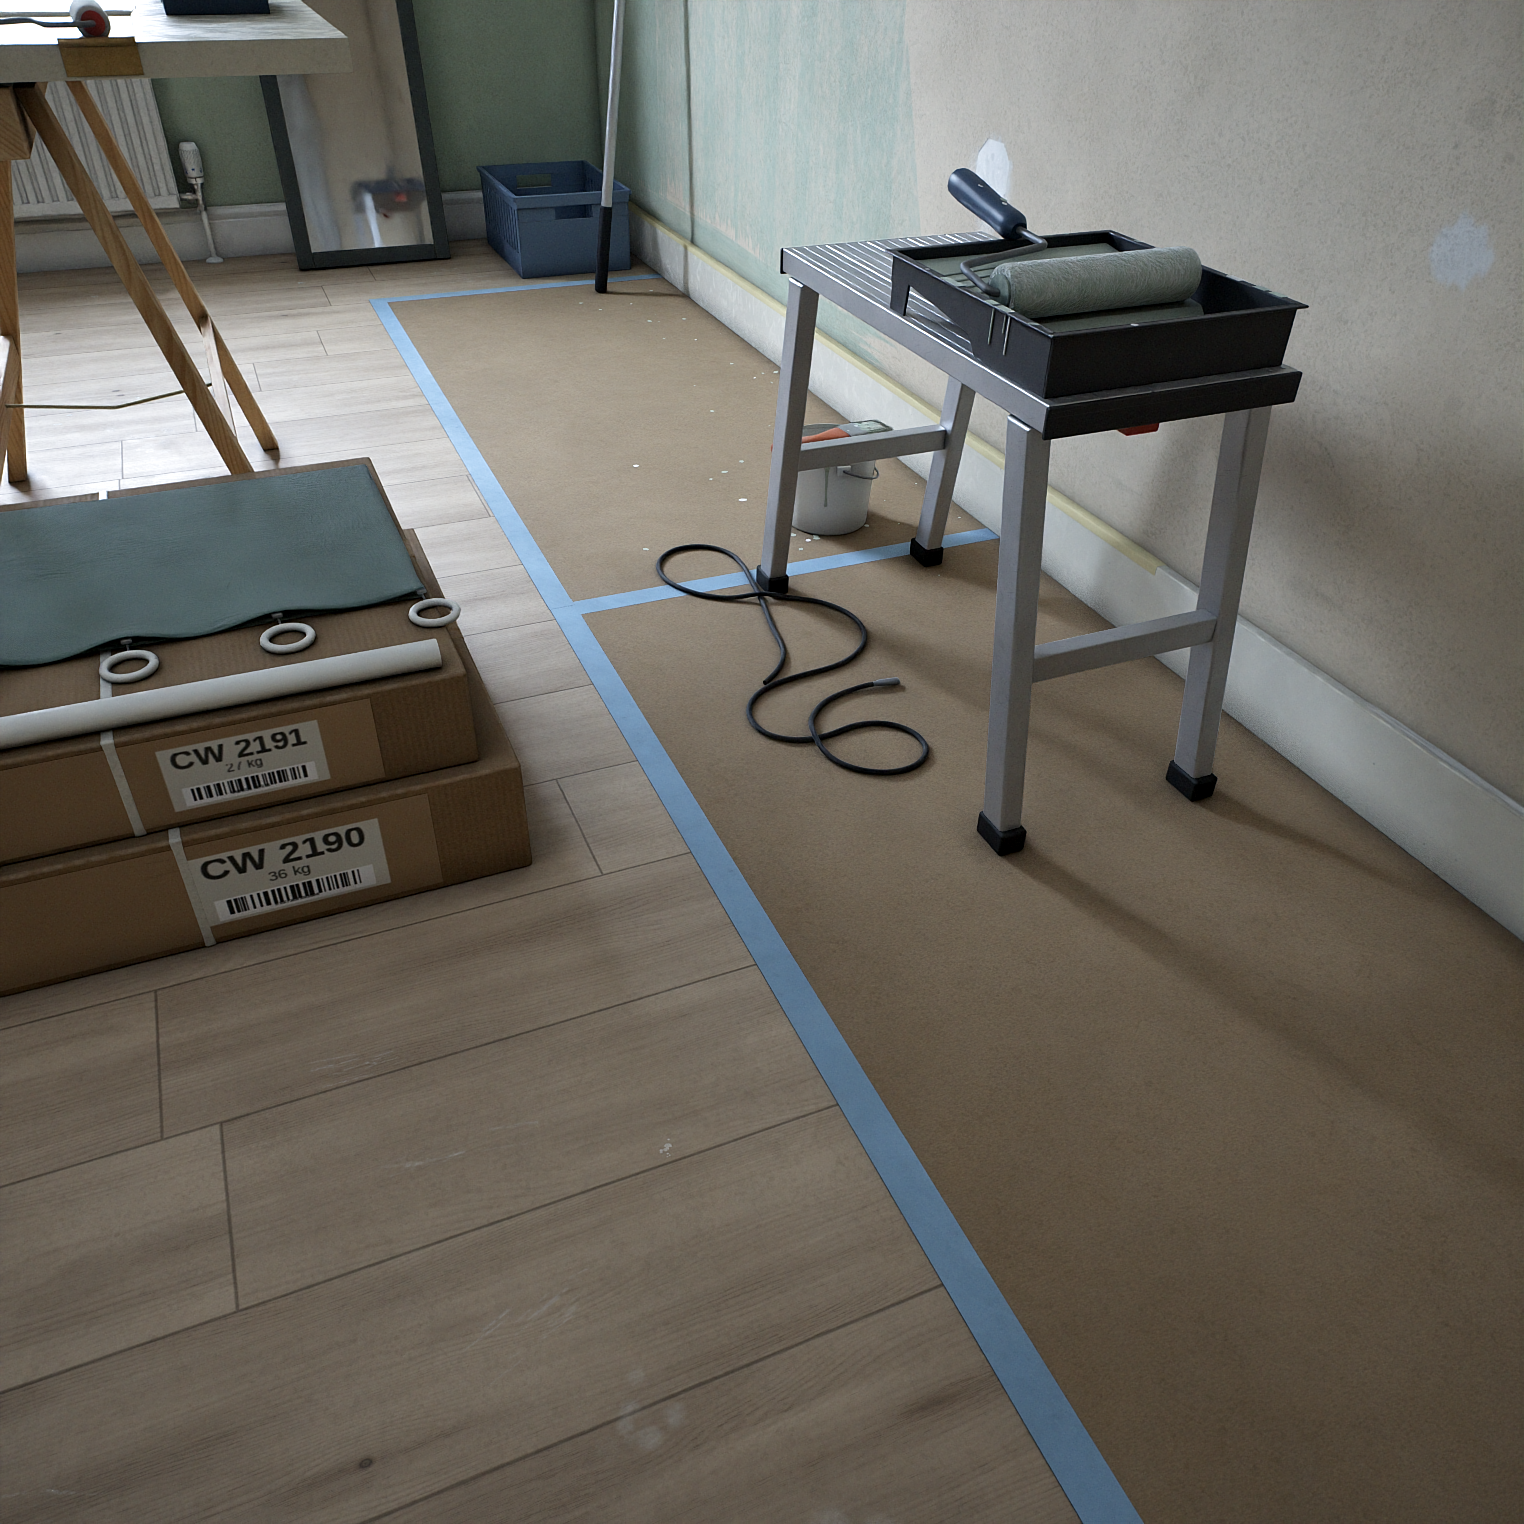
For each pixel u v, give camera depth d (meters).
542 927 1.262
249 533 1.408
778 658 1.698
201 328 2.035
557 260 3.205
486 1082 1.101
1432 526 1.287
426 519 2.029
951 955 1.242
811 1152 1.049
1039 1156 1.050
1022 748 1.313
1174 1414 0.877
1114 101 1.580
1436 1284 0.963
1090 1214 1.006
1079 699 1.632
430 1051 1.128
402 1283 0.944
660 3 2.891
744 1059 1.129
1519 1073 1.136
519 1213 0.995
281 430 2.326
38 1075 1.096
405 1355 0.899
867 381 2.325
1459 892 1.337
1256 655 1.540
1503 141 1.128
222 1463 0.836
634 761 1.498
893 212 2.138
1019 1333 0.922
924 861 1.358
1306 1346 0.920
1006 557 1.222
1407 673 1.357
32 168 2.968
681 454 2.274
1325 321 1.354
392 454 2.245
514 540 1.971
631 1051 1.133
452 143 3.376
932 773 1.491
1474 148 1.155
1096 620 1.806
